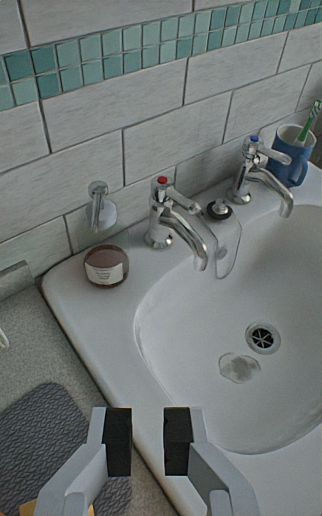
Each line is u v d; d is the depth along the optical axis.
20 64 0.333
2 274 0.492
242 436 0.535
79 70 0.375
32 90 0.358
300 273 0.741
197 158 0.609
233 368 0.612
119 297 0.532
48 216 0.487
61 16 0.327
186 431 0.120
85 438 0.410
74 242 0.557
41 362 0.468
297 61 0.599
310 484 0.388
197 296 0.675
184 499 0.371
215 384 0.594
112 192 0.538
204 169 0.644
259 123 0.654
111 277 0.513
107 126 0.448
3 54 0.320
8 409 0.425
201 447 0.114
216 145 0.618
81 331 0.492
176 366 0.606
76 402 0.438
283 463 0.402
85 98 0.402
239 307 0.690
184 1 0.395
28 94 0.358
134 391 0.446
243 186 0.643
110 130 0.455
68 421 0.420
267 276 0.736
